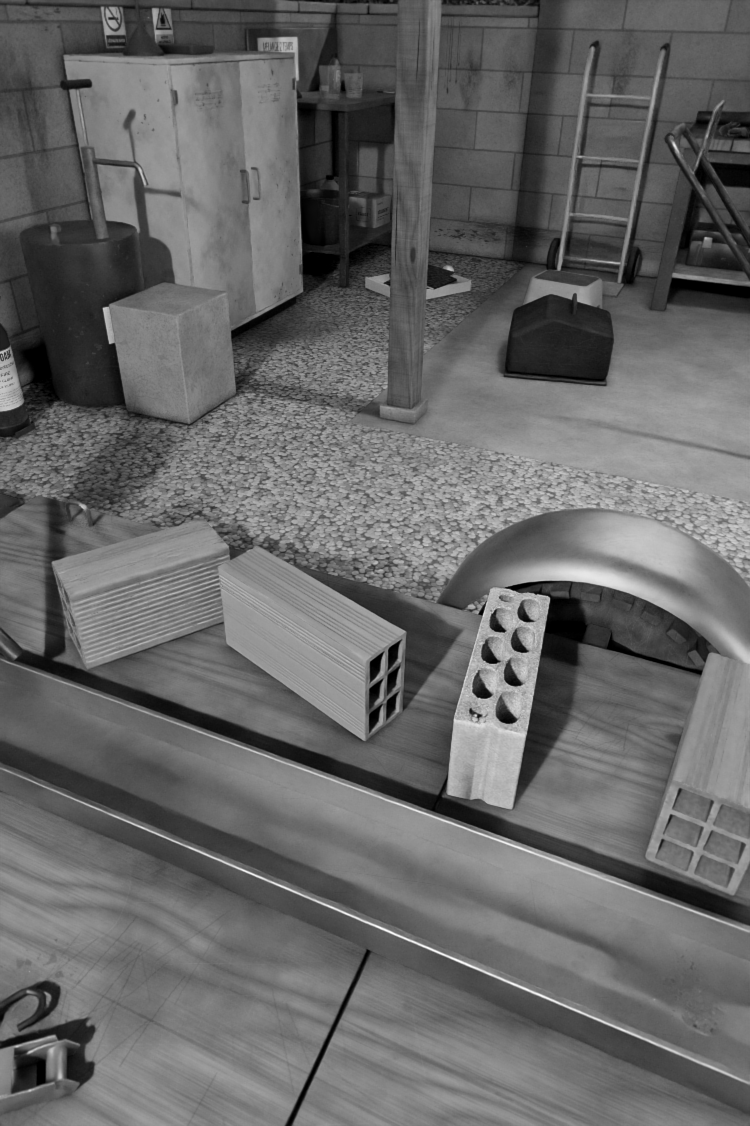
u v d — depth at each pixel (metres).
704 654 1.295
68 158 3.087
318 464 2.649
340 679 1.051
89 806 0.922
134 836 0.915
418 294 2.692
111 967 0.816
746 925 0.812
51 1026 0.767
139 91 2.889
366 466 2.643
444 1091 0.727
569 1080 0.736
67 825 0.957
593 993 0.798
